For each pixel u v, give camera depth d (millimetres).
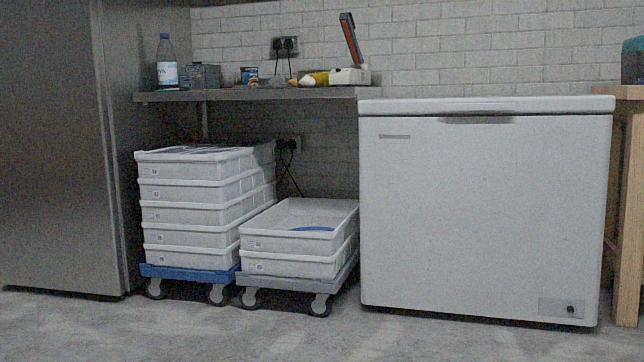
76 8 1951
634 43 1888
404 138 1838
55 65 2026
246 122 2681
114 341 1838
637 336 1778
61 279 2215
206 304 2141
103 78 2012
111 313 2076
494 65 2283
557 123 1684
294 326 1920
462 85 2337
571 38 2176
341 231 2027
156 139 2363
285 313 2035
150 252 2134
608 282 2205
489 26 2261
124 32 2126
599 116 1645
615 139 2100
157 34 2349
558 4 2168
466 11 2277
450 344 1755
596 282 1740
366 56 2440
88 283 2175
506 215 1783
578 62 2185
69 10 1962
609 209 2153
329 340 1805
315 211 2515
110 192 2070
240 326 1931
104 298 2233
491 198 1788
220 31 2633
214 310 2080
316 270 1927
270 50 2535
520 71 2257
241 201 2155
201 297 2217
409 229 1893
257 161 2315
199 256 2067
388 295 1963
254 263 1999
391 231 1914
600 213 1696
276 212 2381
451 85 2351
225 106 2700
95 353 1755
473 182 1796
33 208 2189
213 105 2719
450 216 1841
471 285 1863
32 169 2153
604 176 1675
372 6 2391
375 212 1919
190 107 2642
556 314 1792
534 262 1784
